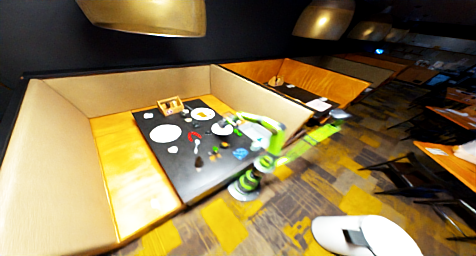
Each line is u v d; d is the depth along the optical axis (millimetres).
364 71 3627
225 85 2132
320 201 1670
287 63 3149
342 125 3045
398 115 3737
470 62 5314
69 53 1324
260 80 3288
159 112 1643
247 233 1346
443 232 1548
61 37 1225
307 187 1795
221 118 1684
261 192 1678
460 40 5244
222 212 1464
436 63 5720
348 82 2481
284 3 2202
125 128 1741
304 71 2958
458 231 1573
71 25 1206
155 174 1315
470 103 3171
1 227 470
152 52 1700
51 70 1331
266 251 1257
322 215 1549
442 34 5455
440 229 1569
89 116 1768
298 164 2072
